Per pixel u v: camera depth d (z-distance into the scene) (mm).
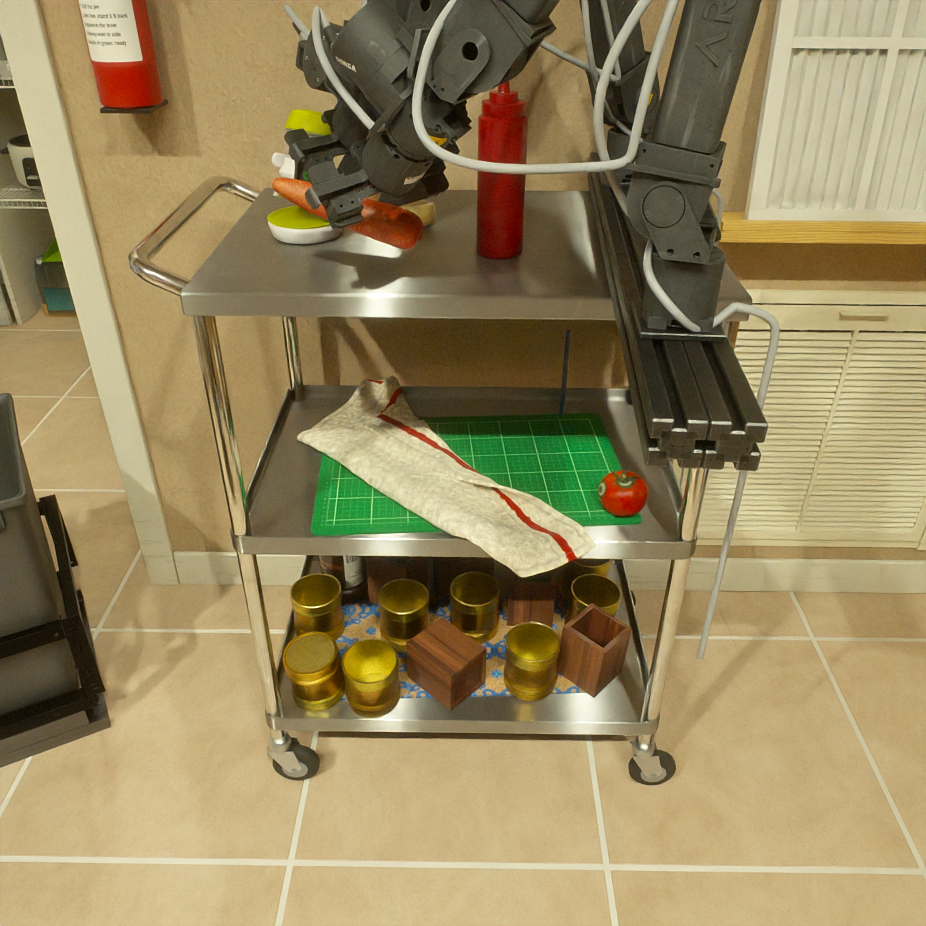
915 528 1623
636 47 973
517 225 935
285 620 1640
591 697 1299
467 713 1270
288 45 1171
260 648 1157
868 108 1162
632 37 963
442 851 1231
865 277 1352
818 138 1174
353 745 1390
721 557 831
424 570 1479
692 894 1179
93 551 1817
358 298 862
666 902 1169
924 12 1110
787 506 1603
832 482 1568
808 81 1148
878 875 1205
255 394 1486
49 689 1359
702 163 597
